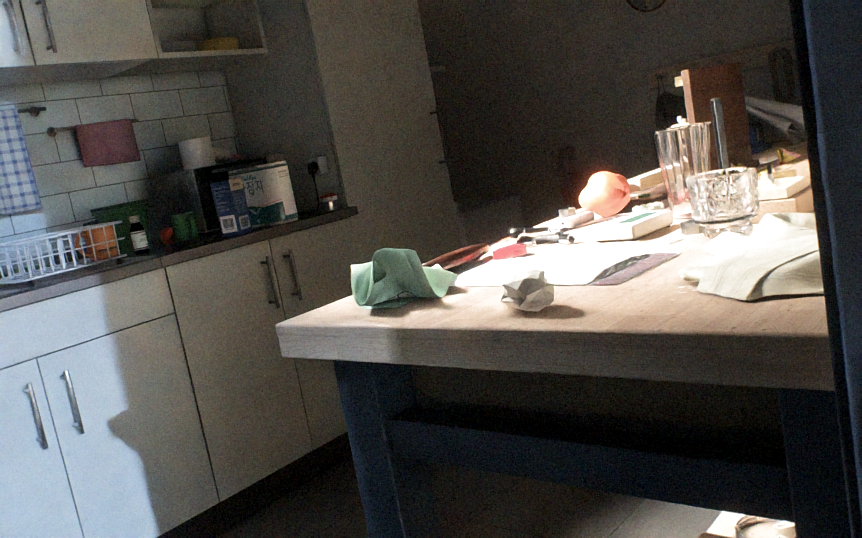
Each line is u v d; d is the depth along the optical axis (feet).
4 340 6.402
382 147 9.881
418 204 10.334
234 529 8.099
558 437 2.736
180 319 7.584
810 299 2.217
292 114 9.650
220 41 9.311
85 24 7.899
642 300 2.557
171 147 9.692
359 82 9.636
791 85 9.453
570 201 11.711
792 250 2.438
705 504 2.410
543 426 2.857
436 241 10.570
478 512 7.453
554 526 6.939
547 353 2.456
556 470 2.749
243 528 8.082
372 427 3.278
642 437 2.608
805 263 2.302
